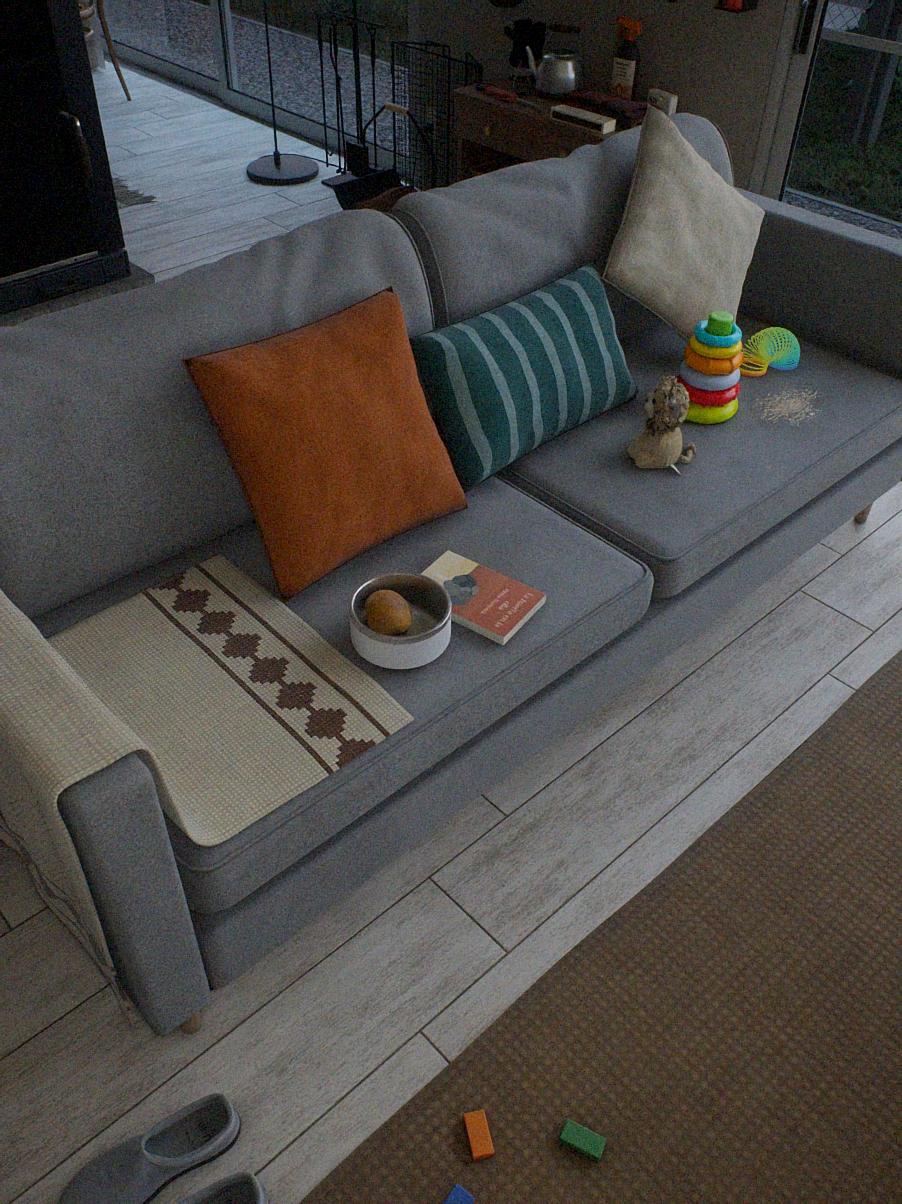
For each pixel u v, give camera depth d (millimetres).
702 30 3264
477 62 3831
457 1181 1478
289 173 4610
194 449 1727
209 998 1497
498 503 1991
